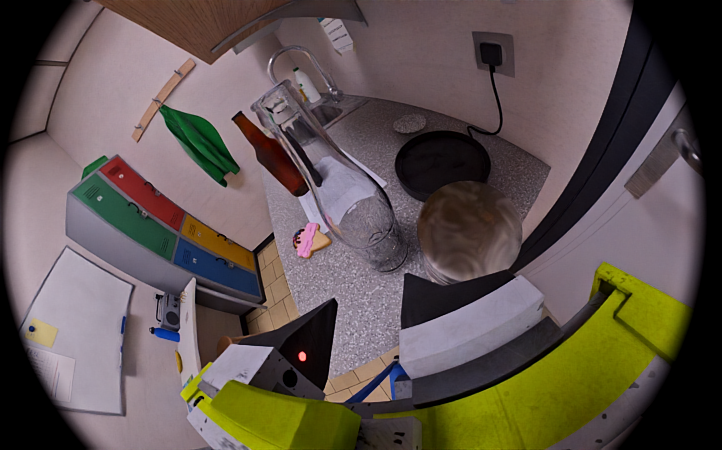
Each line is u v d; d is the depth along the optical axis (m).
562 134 0.129
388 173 0.346
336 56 0.534
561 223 0.205
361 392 0.357
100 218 0.274
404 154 0.336
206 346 0.795
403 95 0.458
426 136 0.332
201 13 0.065
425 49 0.255
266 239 1.764
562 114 0.109
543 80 0.105
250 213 1.495
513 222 0.102
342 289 0.259
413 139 0.338
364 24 0.290
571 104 0.084
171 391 0.291
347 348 0.205
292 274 0.314
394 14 0.214
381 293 0.232
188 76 0.575
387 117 0.468
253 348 0.055
